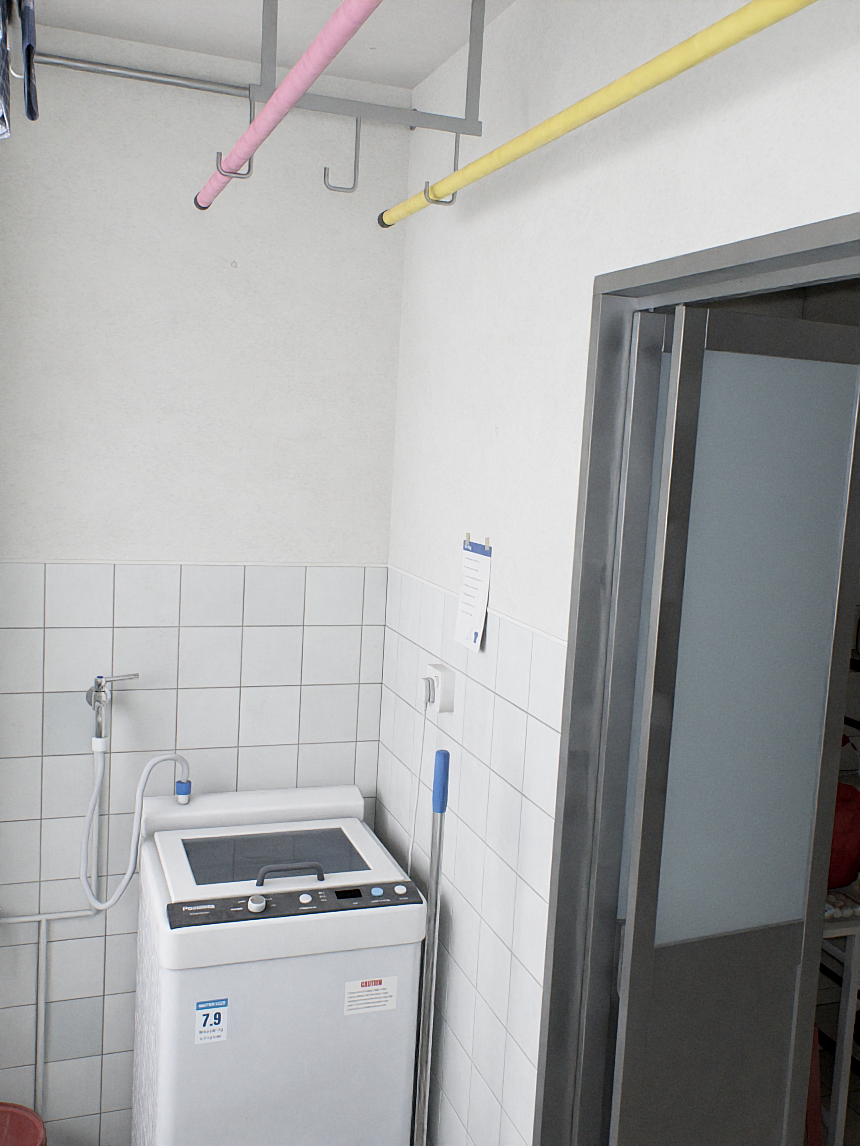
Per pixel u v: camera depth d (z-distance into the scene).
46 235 2.387
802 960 1.912
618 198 1.679
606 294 1.721
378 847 2.474
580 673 1.797
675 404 1.640
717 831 1.800
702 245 1.466
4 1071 2.602
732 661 1.765
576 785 1.823
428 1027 1.982
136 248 2.452
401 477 2.657
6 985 2.576
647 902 1.745
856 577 1.845
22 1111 2.544
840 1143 2.820
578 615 1.782
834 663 1.850
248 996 2.145
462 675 2.265
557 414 1.865
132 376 2.485
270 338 2.577
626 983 1.757
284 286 2.571
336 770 2.778
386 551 2.744
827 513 1.810
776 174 1.323
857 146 1.194
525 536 1.981
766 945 1.871
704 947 1.811
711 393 1.675
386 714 2.749
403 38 2.277
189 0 2.143
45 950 2.577
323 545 2.687
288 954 2.155
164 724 2.616
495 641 2.105
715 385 1.676
